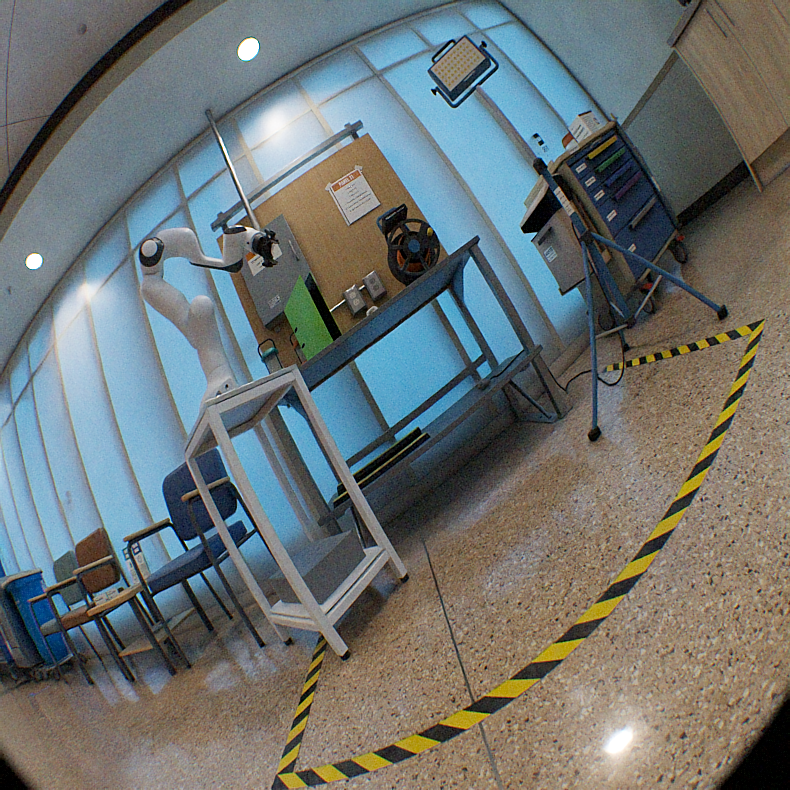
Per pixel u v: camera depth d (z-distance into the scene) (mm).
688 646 176
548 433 1300
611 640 312
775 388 299
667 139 1726
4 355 1911
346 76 2322
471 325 1868
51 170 1425
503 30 2427
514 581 656
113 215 2188
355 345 1642
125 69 1472
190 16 1519
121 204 2180
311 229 1981
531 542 750
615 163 1460
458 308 1908
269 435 1865
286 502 1793
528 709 306
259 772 358
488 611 620
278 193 2036
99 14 1218
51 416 1903
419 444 1392
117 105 1546
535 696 323
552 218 1524
